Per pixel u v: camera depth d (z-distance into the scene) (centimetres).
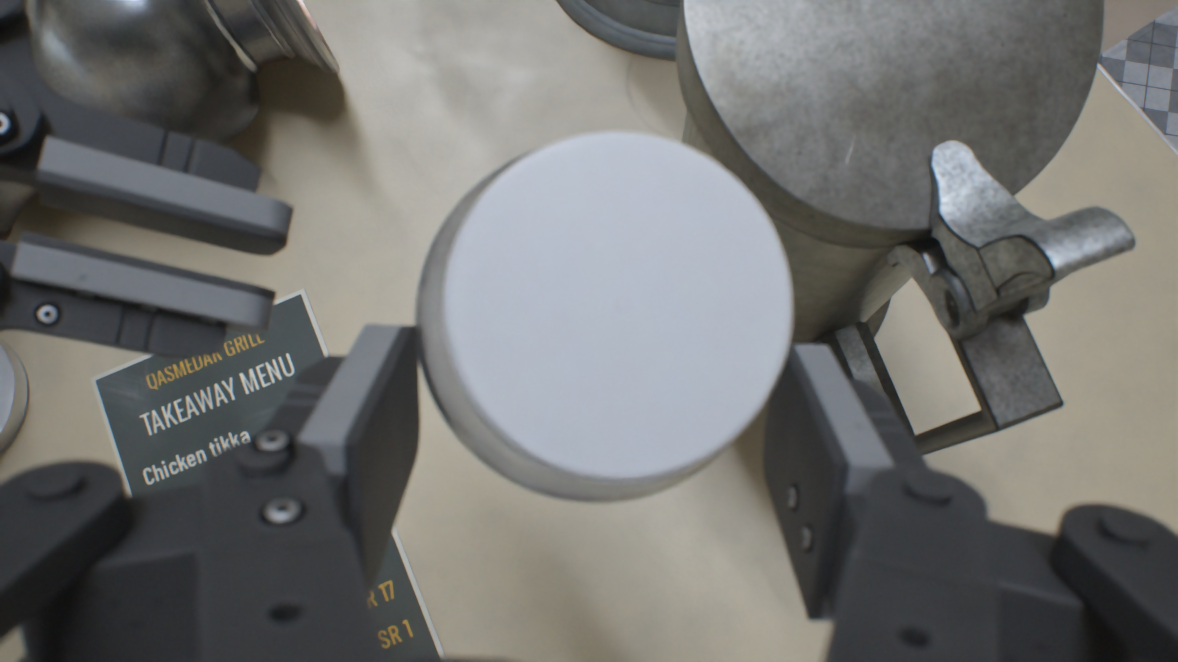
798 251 25.3
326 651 6.5
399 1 44.7
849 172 21.7
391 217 42.4
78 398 40.7
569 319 11.2
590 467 11.2
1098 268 41.7
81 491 9.0
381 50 44.2
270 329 41.1
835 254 24.8
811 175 21.6
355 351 12.5
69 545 8.4
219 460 9.6
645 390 11.3
